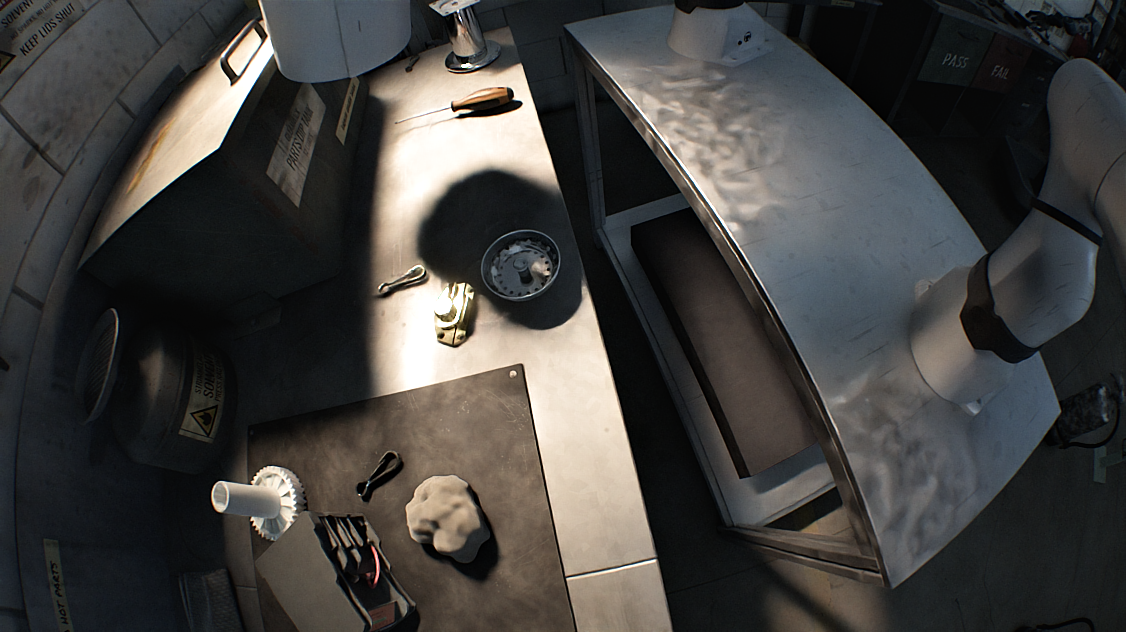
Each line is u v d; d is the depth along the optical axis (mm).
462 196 492
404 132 572
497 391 382
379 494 358
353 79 559
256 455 393
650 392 1262
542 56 1552
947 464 312
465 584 316
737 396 971
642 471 1173
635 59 635
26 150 183
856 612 862
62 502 212
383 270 466
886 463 333
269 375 437
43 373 227
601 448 352
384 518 349
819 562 451
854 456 344
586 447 354
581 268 425
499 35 661
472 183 498
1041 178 941
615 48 659
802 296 421
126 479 334
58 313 263
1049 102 124
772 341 456
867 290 409
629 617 290
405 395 395
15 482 145
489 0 1260
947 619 737
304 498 366
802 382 411
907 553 289
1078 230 131
